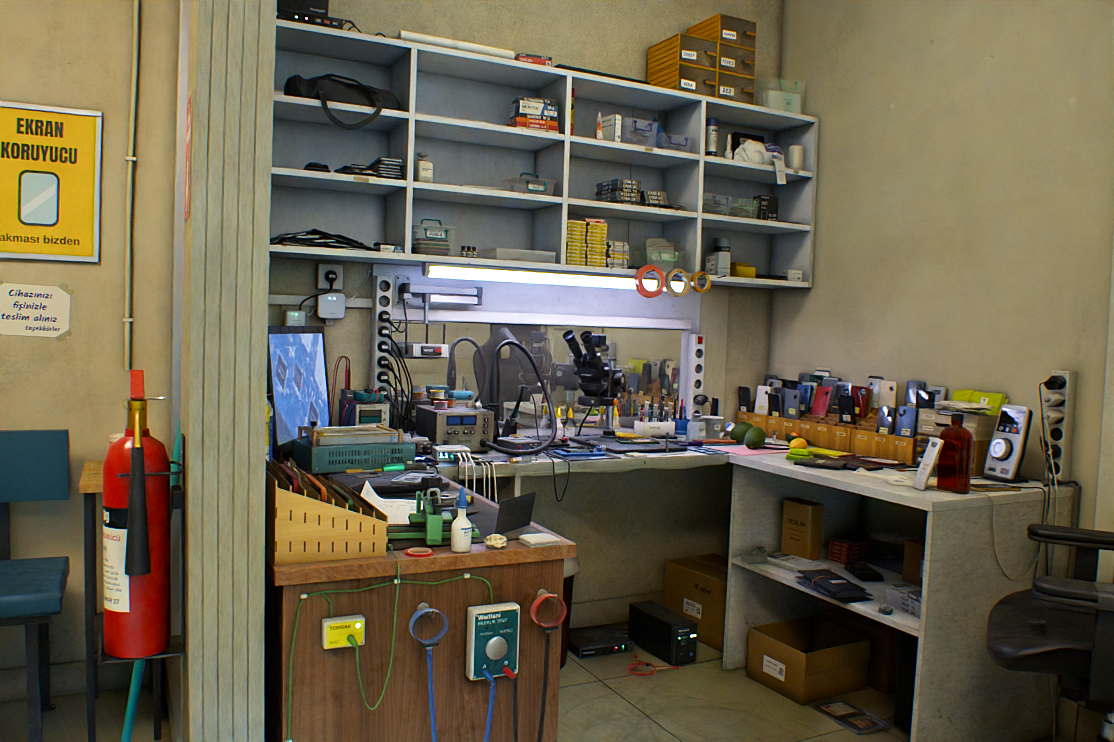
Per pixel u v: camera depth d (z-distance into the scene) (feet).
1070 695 6.342
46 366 8.095
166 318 8.551
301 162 9.025
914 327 9.788
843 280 10.775
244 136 4.409
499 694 5.237
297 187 9.020
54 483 7.886
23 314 7.976
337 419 9.388
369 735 4.882
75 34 8.015
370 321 9.484
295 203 9.025
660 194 10.191
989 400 8.769
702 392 11.336
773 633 9.633
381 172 8.719
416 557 4.932
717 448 9.917
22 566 7.621
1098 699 5.490
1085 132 7.968
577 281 9.789
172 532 8.591
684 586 10.753
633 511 11.174
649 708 8.611
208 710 4.501
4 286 7.890
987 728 7.652
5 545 7.840
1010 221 8.693
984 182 8.965
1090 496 7.919
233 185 4.402
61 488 7.916
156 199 8.439
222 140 4.363
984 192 8.965
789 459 9.270
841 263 10.806
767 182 11.706
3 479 7.683
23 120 7.852
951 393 9.332
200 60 4.289
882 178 10.211
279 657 5.032
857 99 10.559
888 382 9.921
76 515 8.288
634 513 11.183
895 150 10.033
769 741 7.953
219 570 4.488
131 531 4.334
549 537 5.347
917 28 9.728
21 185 7.883
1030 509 7.710
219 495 4.466
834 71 10.905
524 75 9.549
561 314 10.485
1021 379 8.579
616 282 10.009
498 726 5.247
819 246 11.152
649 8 10.817
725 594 10.147
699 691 9.059
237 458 4.496
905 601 7.758
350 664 4.808
